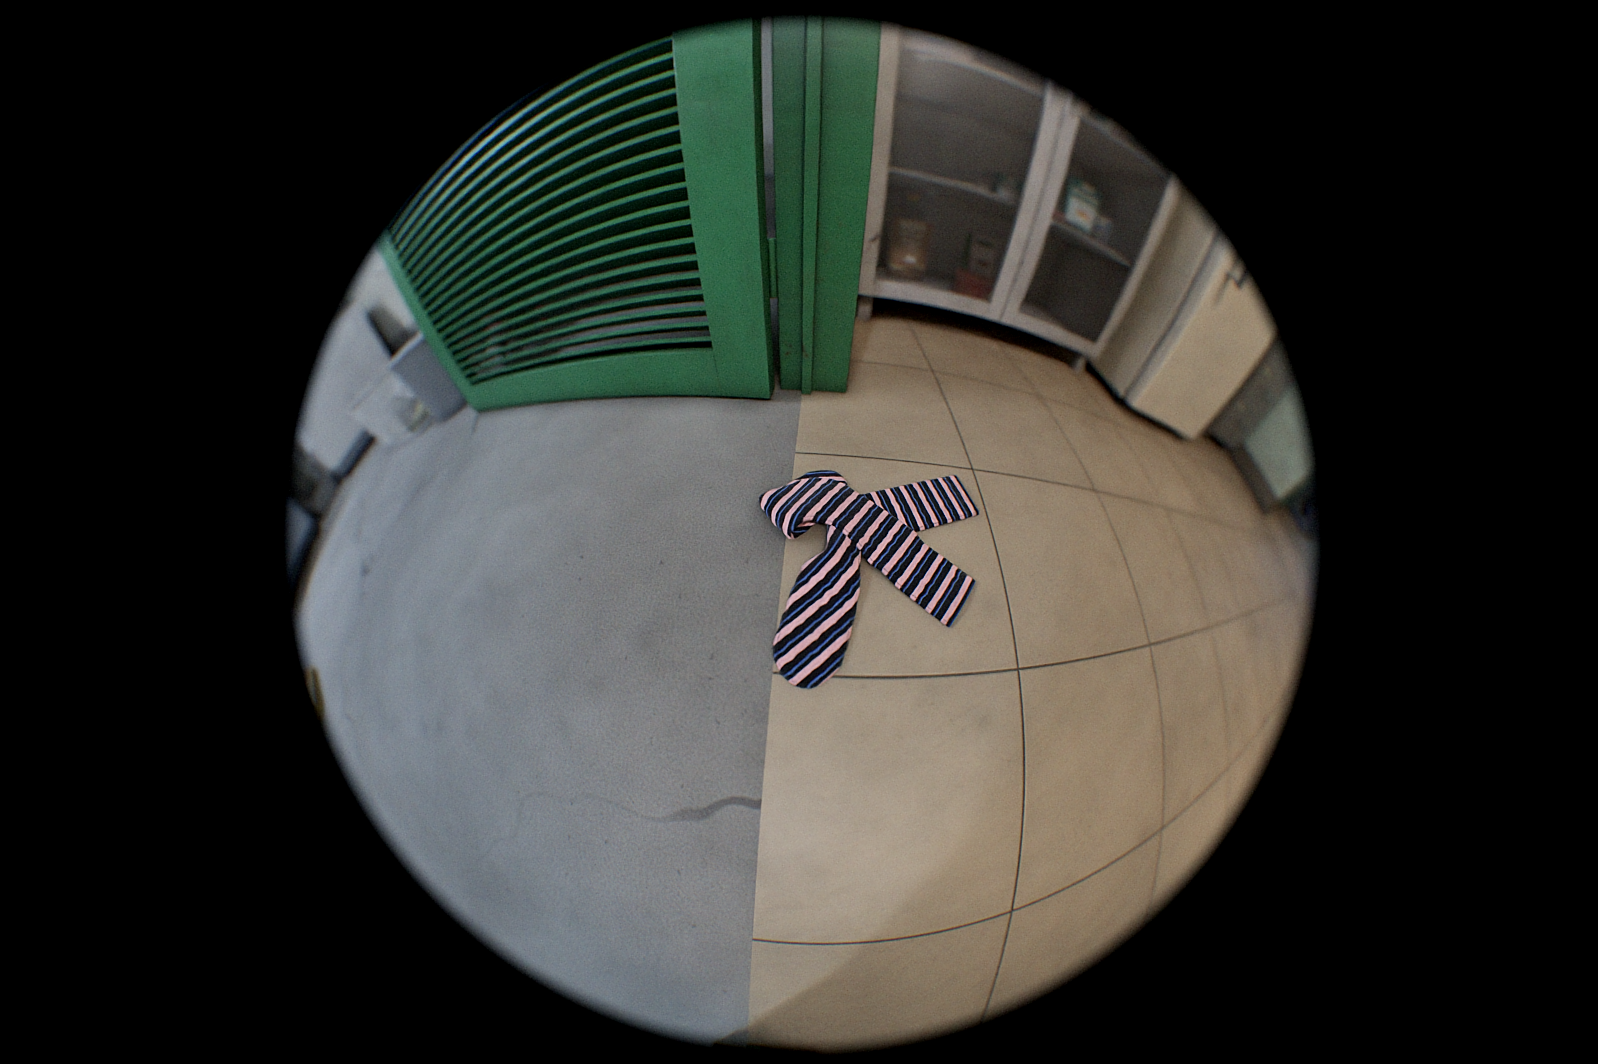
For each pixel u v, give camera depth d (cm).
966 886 16.0
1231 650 23.0
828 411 49.2
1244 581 30.5
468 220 15.1
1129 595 31.9
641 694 26.9
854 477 41.7
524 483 41.8
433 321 29.8
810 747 25.1
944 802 21.5
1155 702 22.9
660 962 10.3
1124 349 53.8
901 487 40.2
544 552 35.0
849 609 31.6
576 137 11.7
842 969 11.3
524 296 32.6
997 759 23.3
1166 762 17.7
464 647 26.5
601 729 24.5
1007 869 16.3
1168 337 36.4
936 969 10.0
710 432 46.4
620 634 30.0
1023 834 18.2
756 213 24.2
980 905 14.3
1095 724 23.4
